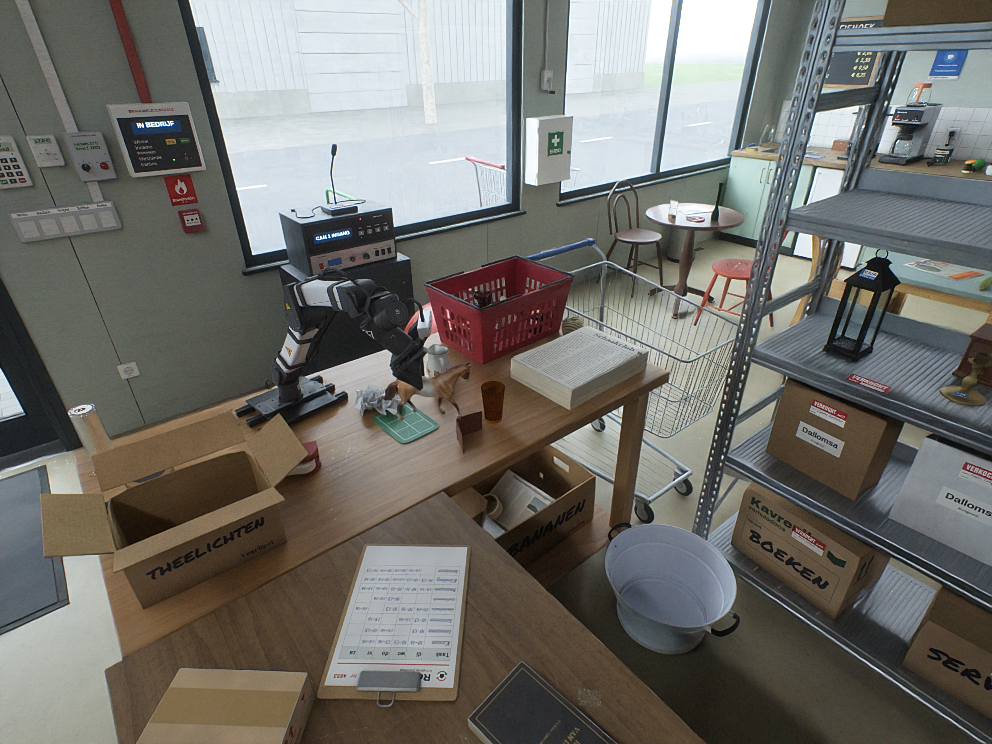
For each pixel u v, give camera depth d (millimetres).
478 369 1901
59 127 2473
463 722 870
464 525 1224
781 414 1883
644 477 2739
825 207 1583
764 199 5528
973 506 1527
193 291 3052
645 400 1925
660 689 1843
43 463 2889
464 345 1963
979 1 1198
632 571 2168
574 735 832
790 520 1925
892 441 1738
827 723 1756
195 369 3219
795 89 1433
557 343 1907
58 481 2768
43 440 3005
